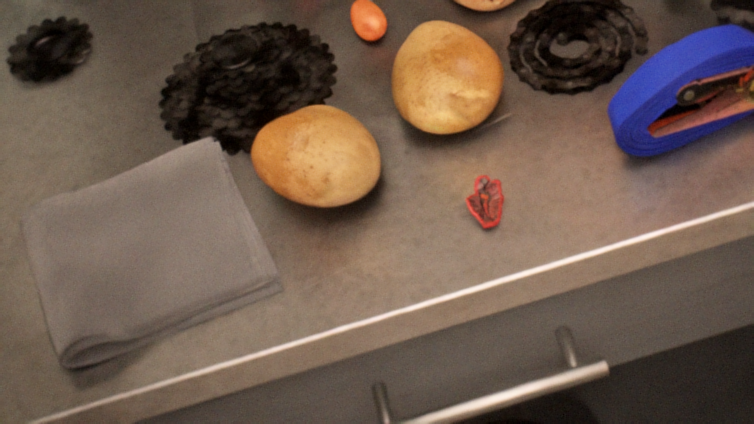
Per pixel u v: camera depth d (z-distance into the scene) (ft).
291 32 4.484
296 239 4.029
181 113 4.354
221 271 3.973
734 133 3.987
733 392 6.199
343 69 4.385
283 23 4.547
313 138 3.965
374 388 4.046
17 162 4.387
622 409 6.242
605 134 4.062
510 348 4.073
